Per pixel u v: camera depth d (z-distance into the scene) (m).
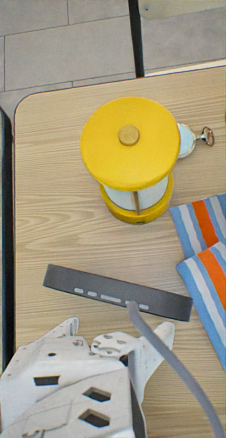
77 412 0.129
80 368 0.155
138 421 0.133
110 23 1.388
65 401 0.137
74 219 0.393
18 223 0.399
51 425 0.125
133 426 0.118
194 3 0.595
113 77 1.317
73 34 1.394
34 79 1.357
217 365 0.335
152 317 0.354
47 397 0.144
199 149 0.398
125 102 0.264
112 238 0.382
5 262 0.391
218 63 0.754
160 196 0.330
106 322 0.358
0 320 0.372
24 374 0.156
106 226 0.386
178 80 0.426
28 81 1.357
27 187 0.410
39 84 1.348
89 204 0.396
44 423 0.127
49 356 0.160
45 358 0.159
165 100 0.420
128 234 0.381
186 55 1.306
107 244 0.380
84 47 1.370
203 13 1.349
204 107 0.412
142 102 0.262
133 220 0.357
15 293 0.378
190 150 0.387
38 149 0.422
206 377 0.334
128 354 0.184
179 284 0.360
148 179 0.246
